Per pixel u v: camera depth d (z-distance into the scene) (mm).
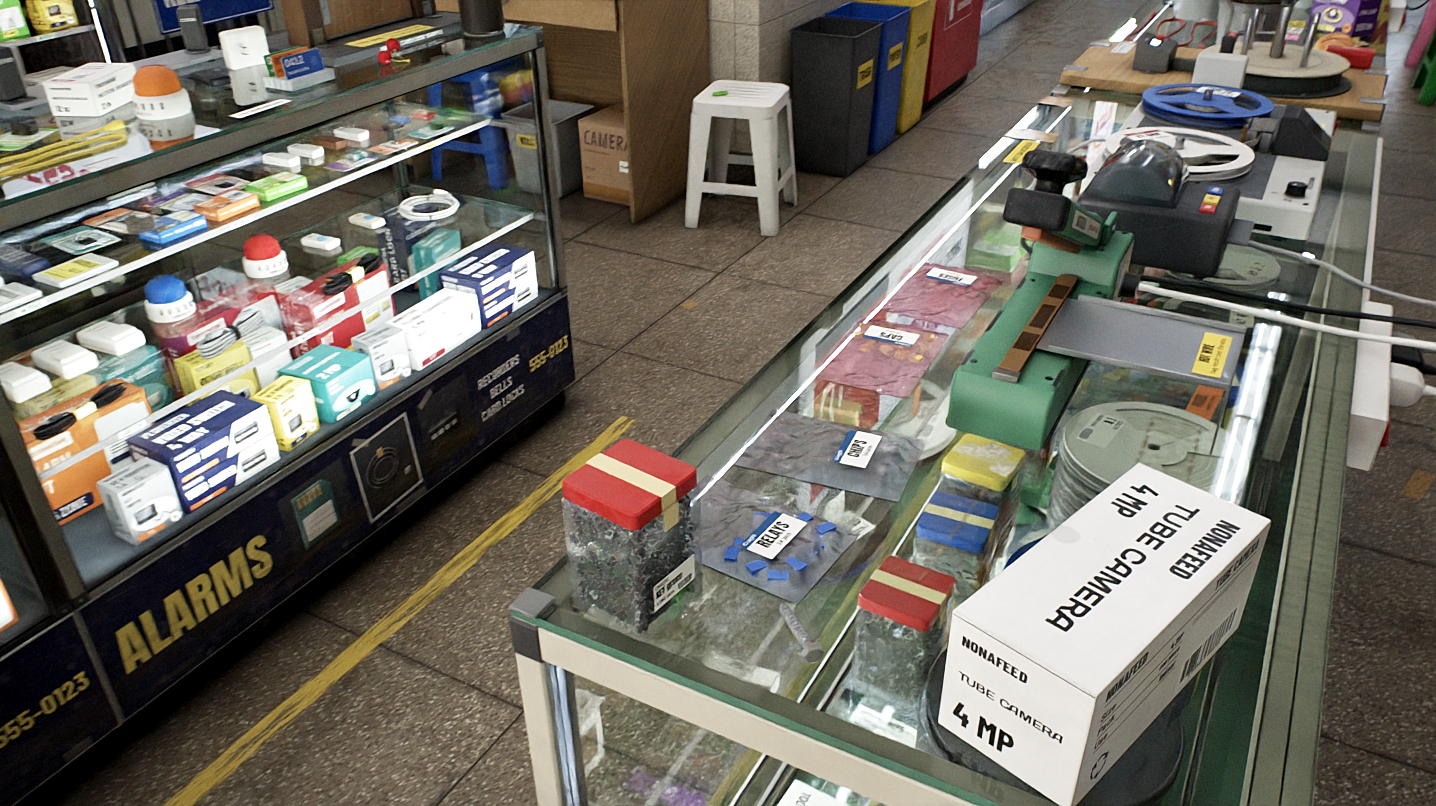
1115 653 573
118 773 1799
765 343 3085
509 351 2492
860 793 649
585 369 2965
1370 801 1727
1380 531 2320
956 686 624
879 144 4524
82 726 1733
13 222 1451
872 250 3653
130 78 1843
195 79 1931
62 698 1689
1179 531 661
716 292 3380
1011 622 594
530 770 1796
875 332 1063
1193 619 625
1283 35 1783
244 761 1818
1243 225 1202
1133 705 603
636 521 660
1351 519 2357
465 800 1746
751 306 3292
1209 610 644
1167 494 694
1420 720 1870
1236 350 914
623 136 3895
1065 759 580
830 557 782
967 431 914
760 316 3233
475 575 2224
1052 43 6196
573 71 4346
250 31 2020
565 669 741
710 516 825
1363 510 2385
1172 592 614
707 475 872
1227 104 1536
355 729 1875
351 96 1906
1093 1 7214
